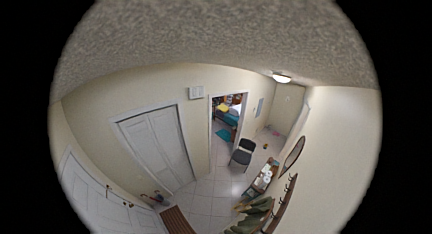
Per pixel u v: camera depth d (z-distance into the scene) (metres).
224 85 1.268
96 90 0.304
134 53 0.228
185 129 1.105
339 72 0.106
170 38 0.197
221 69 1.108
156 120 0.873
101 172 0.411
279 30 0.112
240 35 0.191
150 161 0.959
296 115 2.838
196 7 0.078
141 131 0.780
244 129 2.455
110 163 0.518
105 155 0.468
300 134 1.126
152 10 0.057
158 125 0.904
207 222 1.062
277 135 3.583
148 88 0.650
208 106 1.215
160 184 1.153
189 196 1.554
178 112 0.968
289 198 0.351
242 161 2.031
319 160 0.298
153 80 0.652
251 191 1.522
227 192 1.689
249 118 2.392
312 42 0.087
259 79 1.953
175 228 0.843
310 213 0.106
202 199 1.522
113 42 0.085
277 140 3.322
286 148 2.312
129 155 0.681
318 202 0.112
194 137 1.286
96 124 0.366
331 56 0.077
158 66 0.627
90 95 0.267
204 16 0.108
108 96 0.408
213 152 2.839
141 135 0.797
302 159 0.585
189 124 1.135
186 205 1.353
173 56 0.457
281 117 3.548
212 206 1.387
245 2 0.060
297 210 0.196
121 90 0.482
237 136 2.443
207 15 0.105
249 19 0.106
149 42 0.183
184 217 1.101
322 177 0.191
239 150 2.339
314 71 0.282
